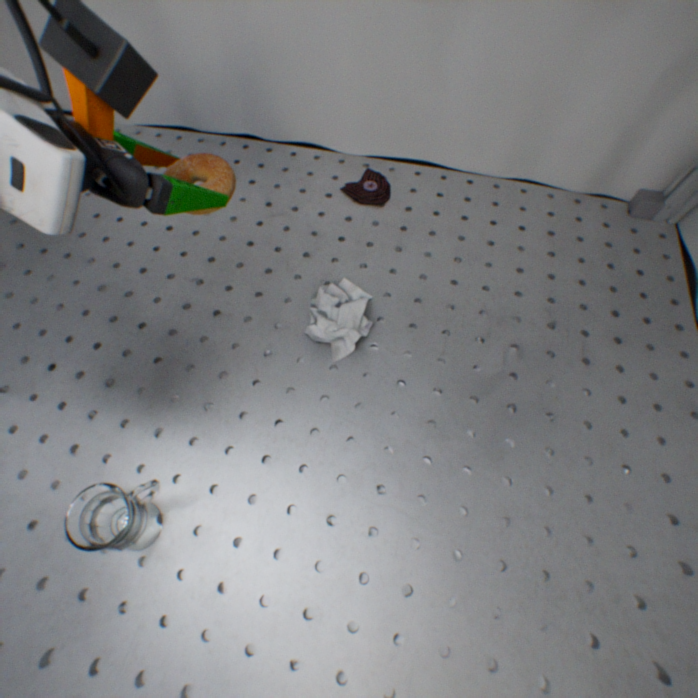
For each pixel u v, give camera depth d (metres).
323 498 0.496
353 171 0.785
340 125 0.763
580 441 0.527
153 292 0.650
